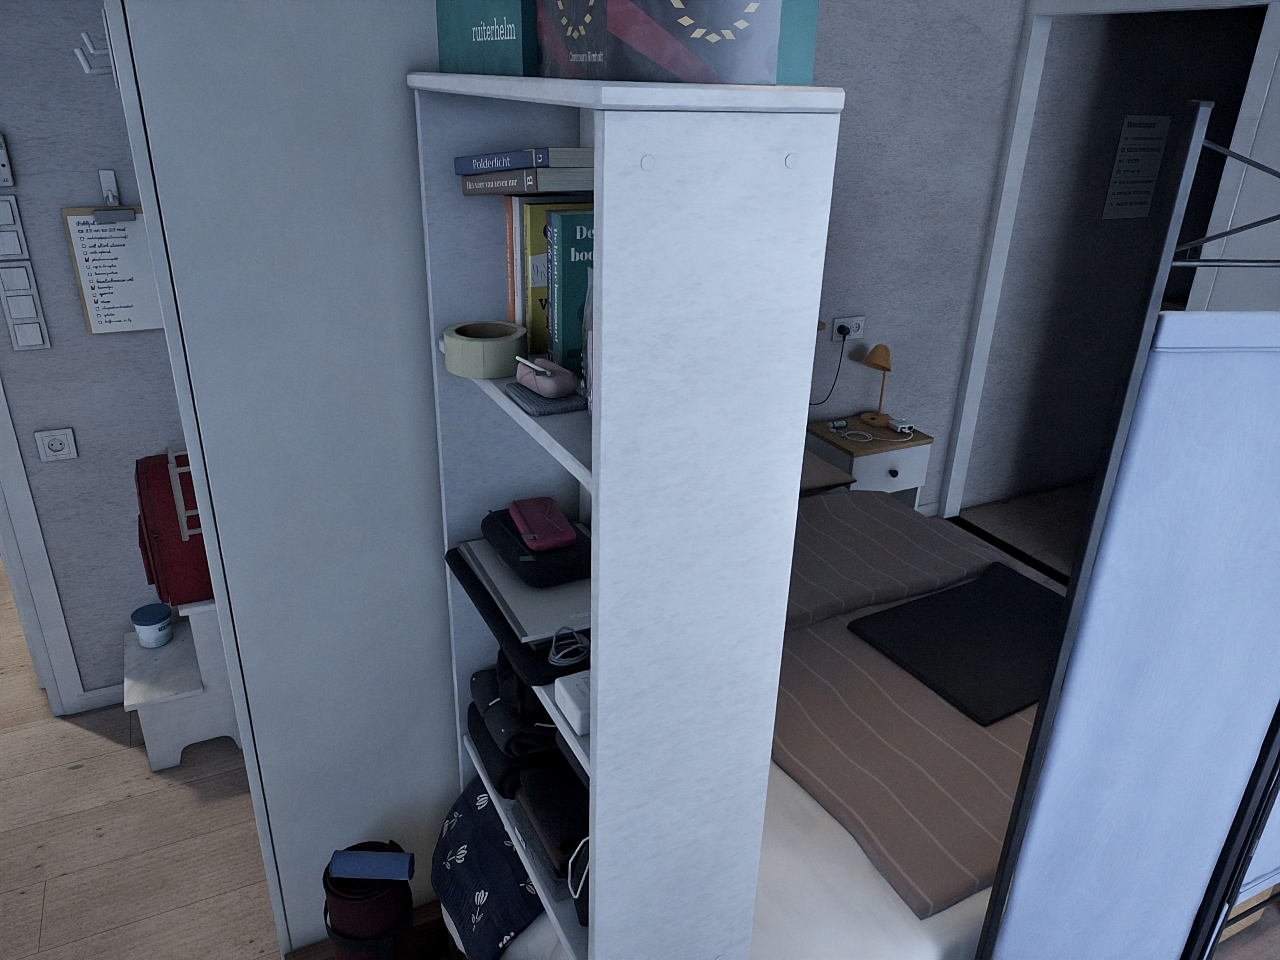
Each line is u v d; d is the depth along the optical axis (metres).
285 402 1.282
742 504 0.936
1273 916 2.216
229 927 2.101
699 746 1.044
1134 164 3.949
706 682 1.010
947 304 3.767
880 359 3.493
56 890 2.180
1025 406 4.228
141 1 1.042
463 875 1.480
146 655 2.626
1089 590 1.228
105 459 2.548
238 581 1.348
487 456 1.420
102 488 2.573
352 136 1.193
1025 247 3.846
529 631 1.187
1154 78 3.816
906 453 3.514
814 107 0.794
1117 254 4.122
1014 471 4.370
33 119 2.195
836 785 1.830
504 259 1.315
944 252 3.653
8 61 2.134
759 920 1.572
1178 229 1.022
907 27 3.189
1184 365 1.102
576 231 1.077
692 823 1.089
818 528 2.836
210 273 1.178
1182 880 1.487
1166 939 1.545
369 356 1.310
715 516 0.926
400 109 1.207
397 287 1.292
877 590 2.478
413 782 1.631
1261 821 1.813
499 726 1.425
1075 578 1.207
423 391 1.366
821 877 1.658
